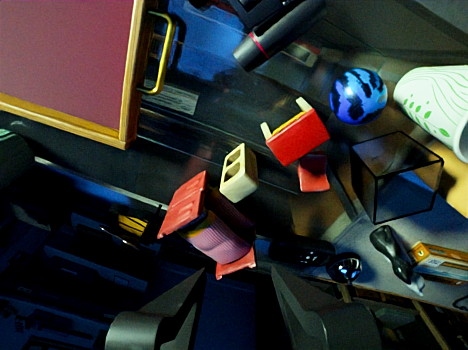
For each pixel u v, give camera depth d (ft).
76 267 4.501
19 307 3.614
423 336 6.779
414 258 1.360
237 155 0.924
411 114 0.660
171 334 0.259
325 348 0.207
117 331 0.223
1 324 4.088
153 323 0.231
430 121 0.563
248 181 0.740
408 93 0.654
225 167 0.881
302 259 1.225
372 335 0.203
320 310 0.238
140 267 5.420
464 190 0.713
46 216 1.000
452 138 0.493
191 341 0.331
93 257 6.043
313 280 6.679
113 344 0.215
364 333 0.204
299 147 0.754
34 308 3.557
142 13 0.570
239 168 0.840
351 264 1.391
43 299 3.561
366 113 0.621
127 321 0.233
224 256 0.960
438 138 0.562
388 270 1.597
